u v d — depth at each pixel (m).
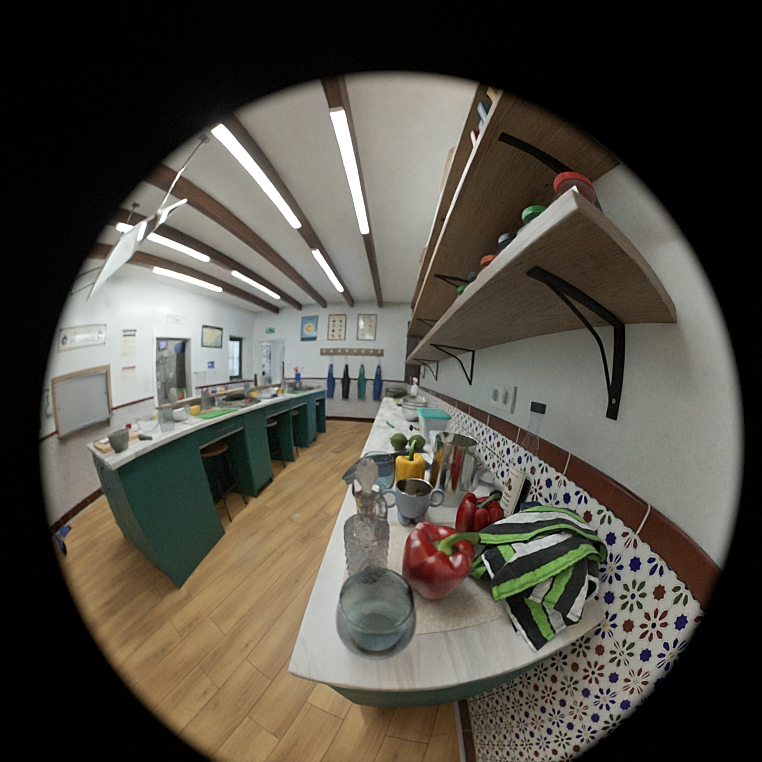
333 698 0.418
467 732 0.228
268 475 1.963
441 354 1.148
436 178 0.758
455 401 1.088
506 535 0.265
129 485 0.416
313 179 0.723
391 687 0.117
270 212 0.997
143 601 0.345
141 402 1.463
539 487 0.397
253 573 0.976
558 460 0.334
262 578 0.964
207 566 0.876
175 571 0.625
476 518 0.304
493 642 0.159
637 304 0.088
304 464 2.601
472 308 0.343
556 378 0.352
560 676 0.133
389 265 2.459
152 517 0.549
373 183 0.865
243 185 0.508
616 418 0.195
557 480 0.338
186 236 0.688
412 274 2.710
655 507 0.106
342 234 1.644
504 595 0.181
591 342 0.234
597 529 0.210
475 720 0.249
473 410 0.830
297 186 0.760
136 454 0.464
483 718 0.228
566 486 0.309
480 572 0.246
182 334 2.044
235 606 0.715
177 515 0.751
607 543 0.180
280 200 0.784
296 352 4.485
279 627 0.702
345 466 2.662
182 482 0.826
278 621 0.733
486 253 0.490
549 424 0.383
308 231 1.389
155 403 1.758
